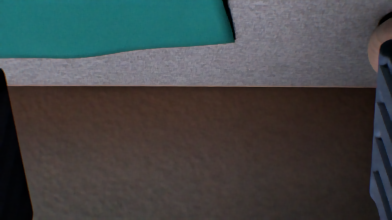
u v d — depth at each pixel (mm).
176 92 529
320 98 538
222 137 523
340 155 527
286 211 513
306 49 455
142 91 527
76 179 505
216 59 462
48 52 439
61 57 444
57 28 416
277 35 438
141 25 419
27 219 116
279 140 526
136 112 522
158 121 522
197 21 417
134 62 461
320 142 529
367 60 470
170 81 486
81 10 402
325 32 437
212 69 473
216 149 520
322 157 526
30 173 503
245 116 529
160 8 404
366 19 426
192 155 517
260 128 527
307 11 416
